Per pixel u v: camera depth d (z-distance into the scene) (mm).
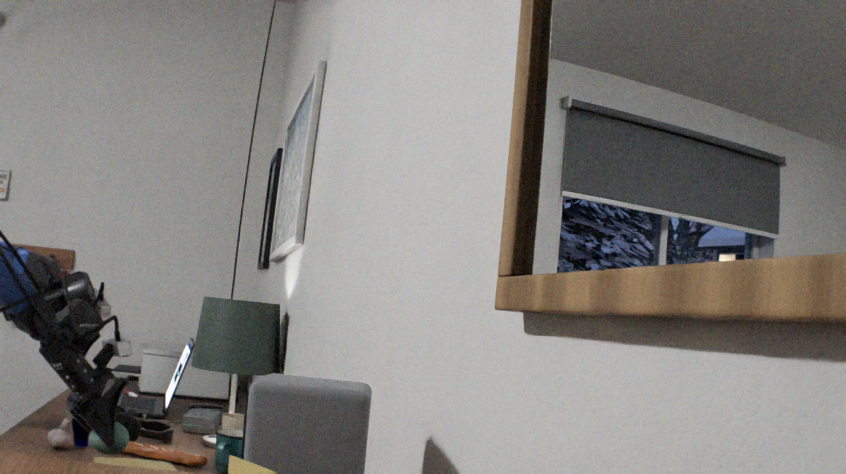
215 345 1646
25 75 2658
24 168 2669
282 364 1788
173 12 2875
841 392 229
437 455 624
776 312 238
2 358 2634
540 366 458
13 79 2639
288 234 1854
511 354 502
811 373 245
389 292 841
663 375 335
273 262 2328
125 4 2801
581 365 410
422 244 736
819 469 234
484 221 579
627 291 333
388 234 877
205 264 2930
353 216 1102
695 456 304
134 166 2831
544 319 461
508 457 488
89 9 2747
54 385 2711
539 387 456
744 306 255
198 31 2913
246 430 548
